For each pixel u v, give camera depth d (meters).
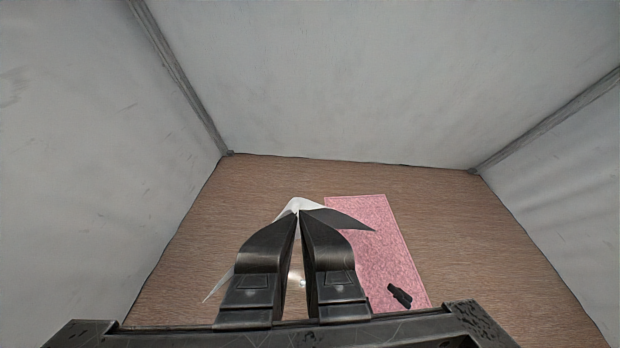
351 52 0.420
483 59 0.412
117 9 0.316
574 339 0.384
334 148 0.741
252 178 0.698
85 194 0.294
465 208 0.655
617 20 0.313
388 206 0.637
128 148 0.368
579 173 0.469
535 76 0.434
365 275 0.471
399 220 0.603
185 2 0.349
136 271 0.402
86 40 0.275
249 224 0.559
